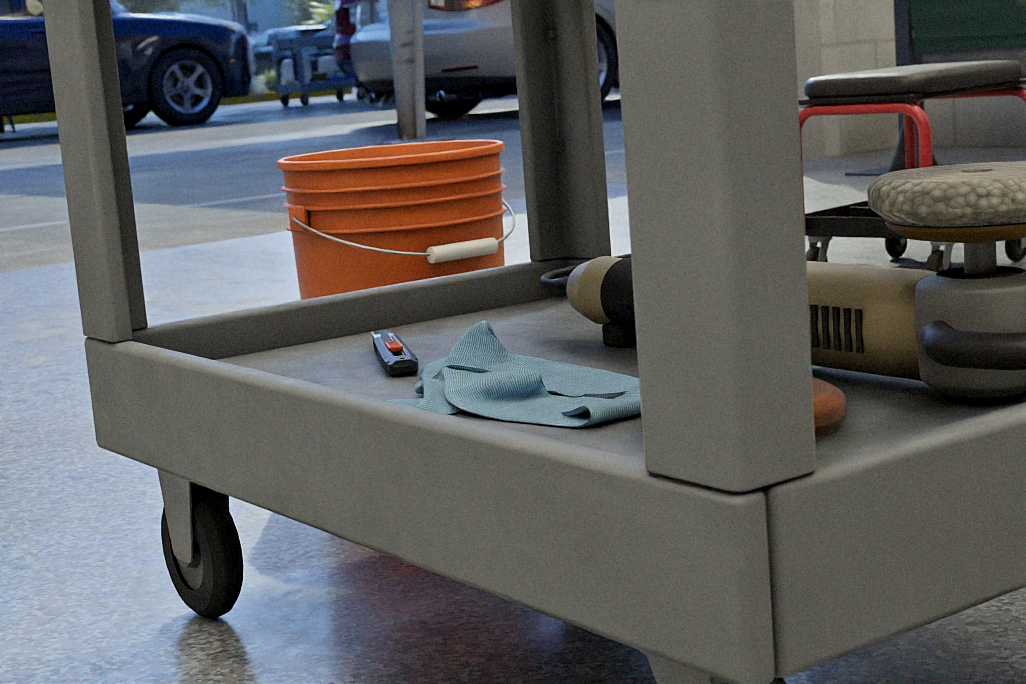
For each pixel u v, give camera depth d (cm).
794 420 85.7
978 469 94.4
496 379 127.6
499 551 102.6
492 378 127.8
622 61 85.8
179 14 1650.2
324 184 212.8
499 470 101.1
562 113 179.3
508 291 178.3
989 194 109.2
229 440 131.5
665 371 87.0
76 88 145.2
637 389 123.7
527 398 128.8
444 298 173.8
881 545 90.4
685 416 86.3
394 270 212.6
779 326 84.5
